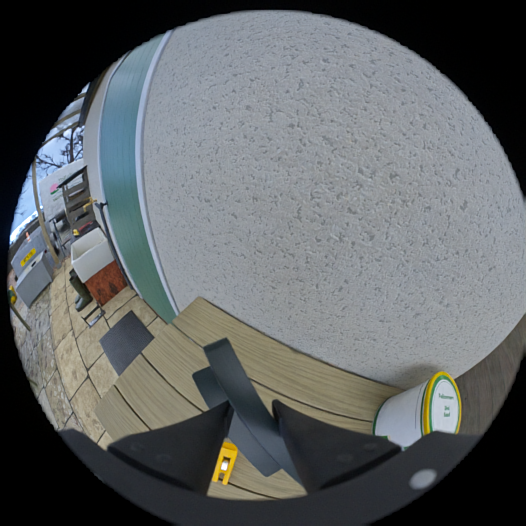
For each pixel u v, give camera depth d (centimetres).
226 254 28.8
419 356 20.6
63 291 78.6
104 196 54.3
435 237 11.4
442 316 14.7
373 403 25.2
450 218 9.0
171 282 51.1
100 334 78.7
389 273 17.0
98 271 87.0
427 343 18.3
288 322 32.0
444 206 8.9
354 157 11.9
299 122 11.8
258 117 12.8
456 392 10.2
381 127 8.3
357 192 14.0
